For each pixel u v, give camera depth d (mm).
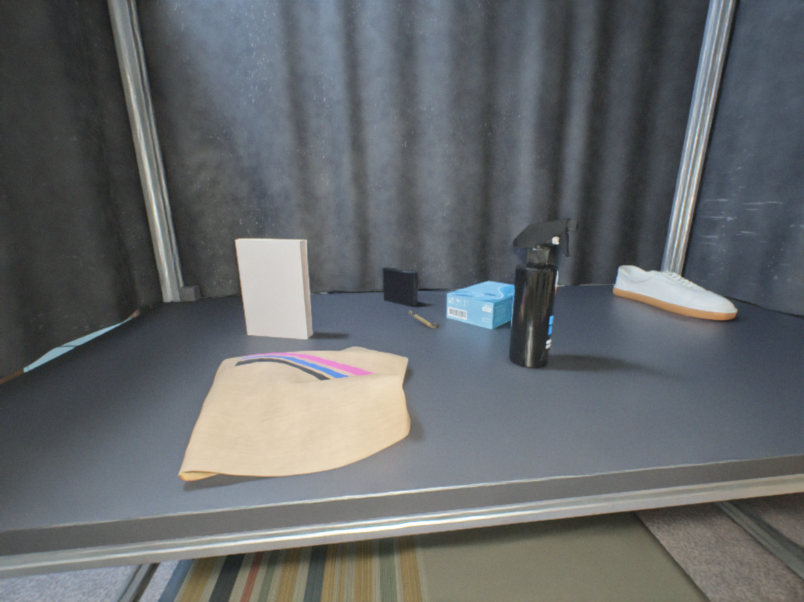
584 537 1083
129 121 855
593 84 985
